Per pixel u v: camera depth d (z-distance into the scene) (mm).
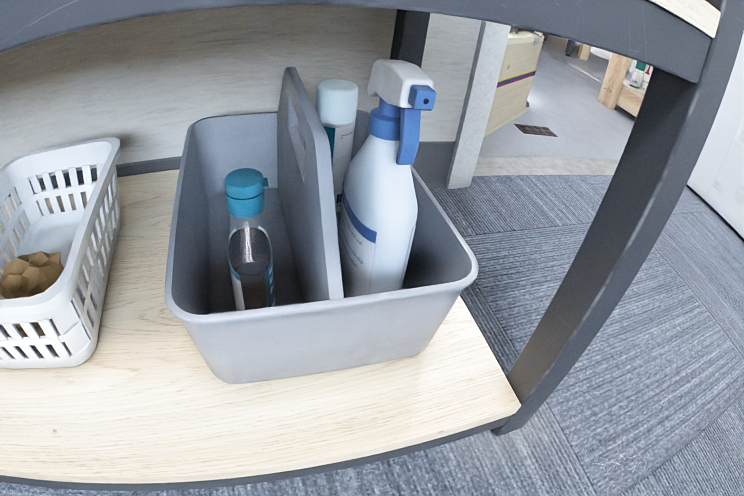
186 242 379
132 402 327
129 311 407
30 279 319
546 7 127
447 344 436
